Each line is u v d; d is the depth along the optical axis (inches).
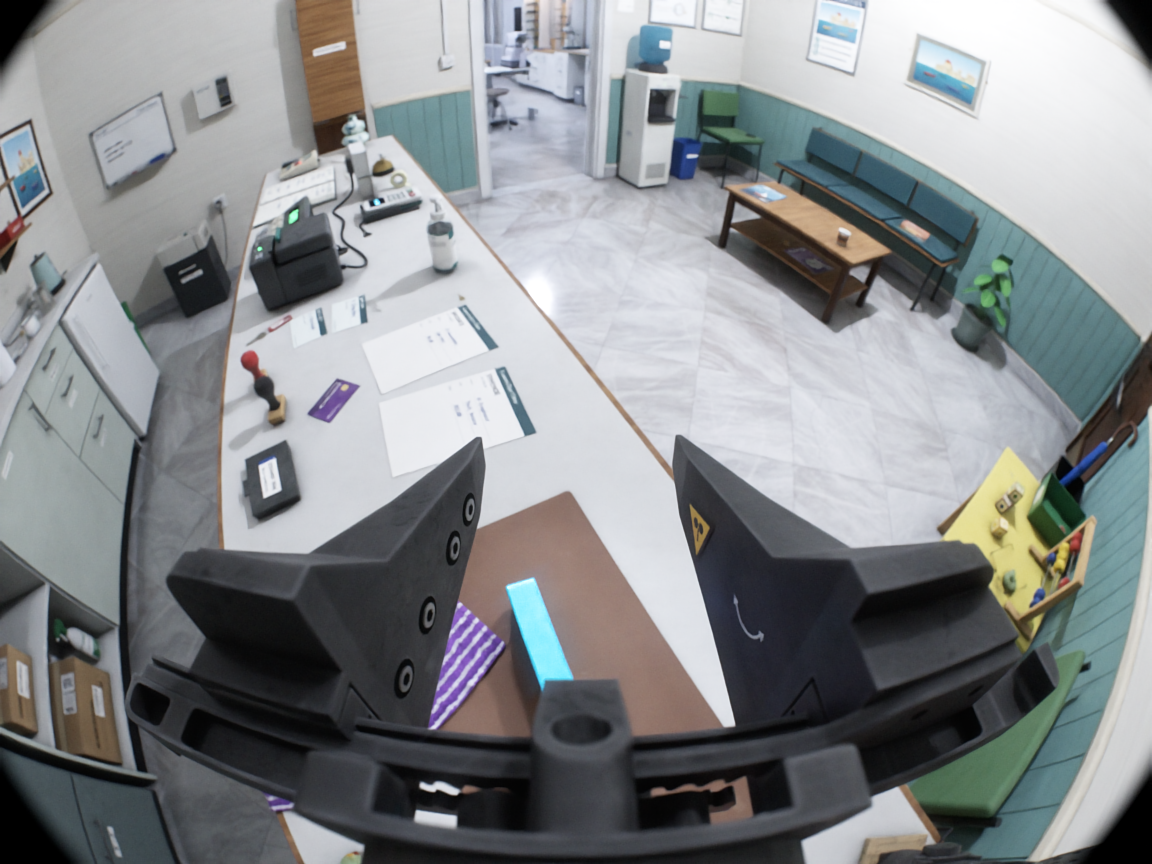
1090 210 52.02
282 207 48.63
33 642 22.12
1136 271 44.66
